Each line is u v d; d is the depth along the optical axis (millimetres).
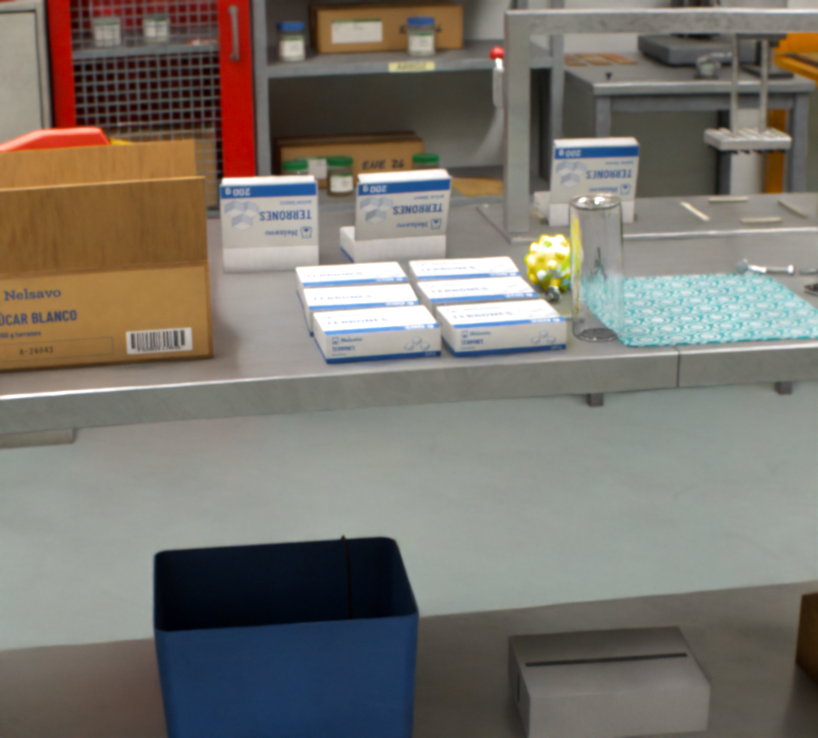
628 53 4422
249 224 2089
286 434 4068
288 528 3539
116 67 4276
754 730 2289
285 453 3949
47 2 3986
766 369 1801
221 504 3667
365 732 2206
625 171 2262
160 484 3783
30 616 3169
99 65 4267
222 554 2360
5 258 1708
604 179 2265
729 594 2690
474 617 2636
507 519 3561
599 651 2368
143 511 3639
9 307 1732
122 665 2507
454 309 1829
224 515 3610
